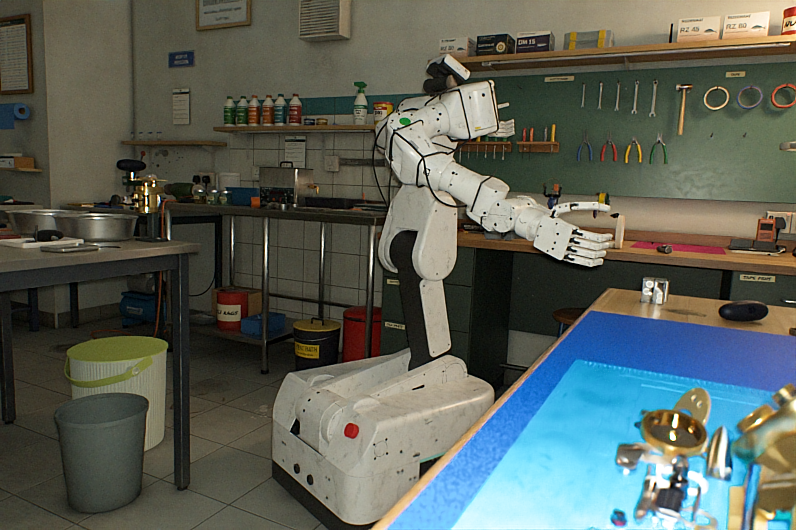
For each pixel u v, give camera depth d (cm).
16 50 359.6
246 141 363.5
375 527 33.4
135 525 166.0
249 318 314.8
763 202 240.9
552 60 255.6
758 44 219.0
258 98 356.0
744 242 235.6
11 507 172.3
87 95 375.8
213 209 301.4
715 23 227.5
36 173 365.3
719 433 39.2
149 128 402.1
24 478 189.0
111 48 387.5
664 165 254.0
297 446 172.2
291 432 175.7
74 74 366.7
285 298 356.0
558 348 73.2
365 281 334.0
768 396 57.2
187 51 378.1
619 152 261.9
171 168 396.3
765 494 33.7
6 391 226.2
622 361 68.6
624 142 260.5
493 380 280.2
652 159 253.8
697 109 246.0
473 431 47.4
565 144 272.4
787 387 39.1
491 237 237.0
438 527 33.3
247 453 212.9
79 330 371.2
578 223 276.0
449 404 167.9
